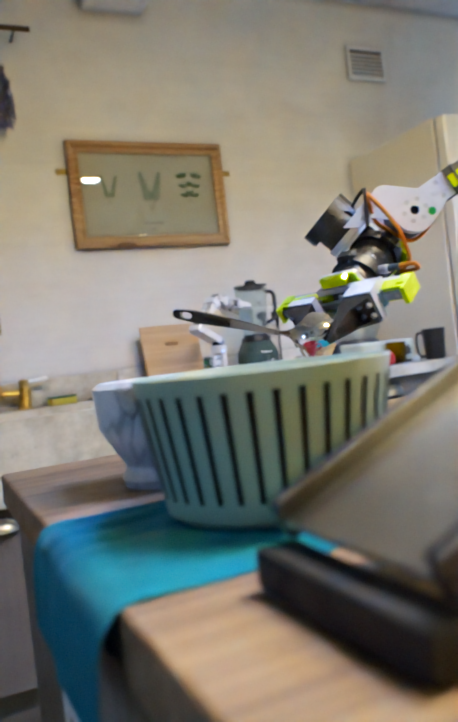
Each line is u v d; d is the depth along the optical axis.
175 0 2.823
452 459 0.303
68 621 0.392
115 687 0.410
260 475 0.428
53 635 0.428
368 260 0.817
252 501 0.433
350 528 0.292
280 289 2.964
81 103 2.631
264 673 0.249
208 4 2.887
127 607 0.333
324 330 0.755
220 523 0.445
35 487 0.718
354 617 0.256
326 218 0.843
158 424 0.461
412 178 2.773
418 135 2.716
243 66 2.944
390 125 3.269
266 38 3.000
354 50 3.196
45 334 2.525
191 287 2.785
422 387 0.373
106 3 2.623
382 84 3.262
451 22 3.474
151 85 2.758
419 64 3.367
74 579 0.405
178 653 0.274
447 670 0.221
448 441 0.321
